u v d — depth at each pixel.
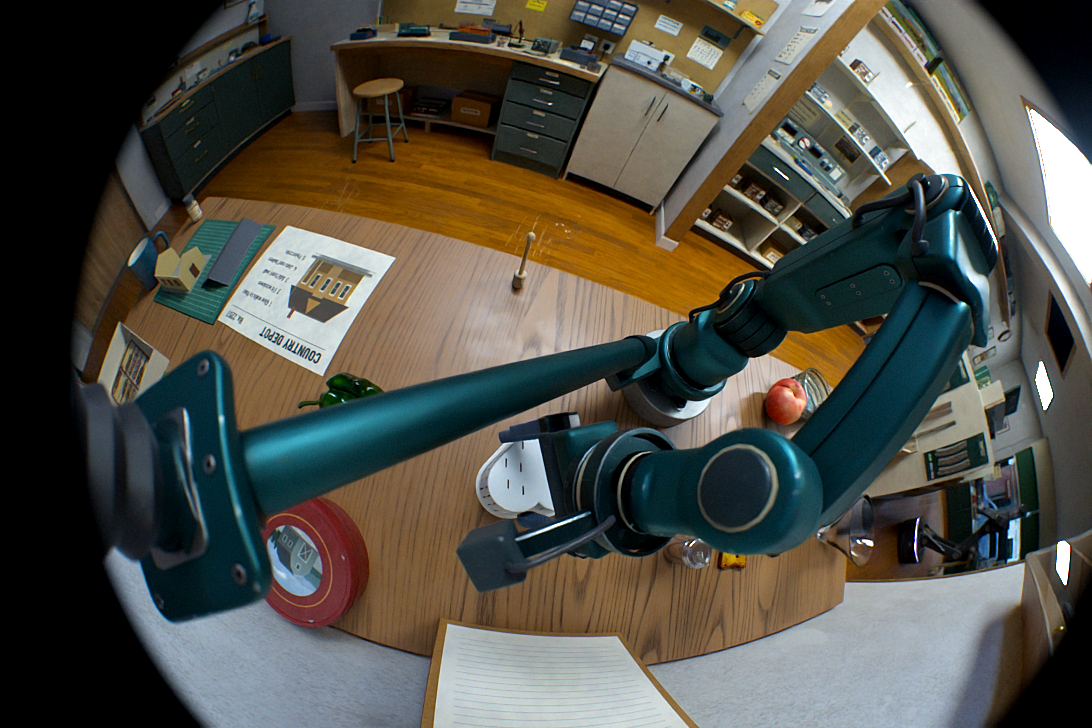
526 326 0.441
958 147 0.842
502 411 0.129
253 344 0.258
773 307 0.256
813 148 1.505
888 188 1.439
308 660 0.119
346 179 1.204
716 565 0.404
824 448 0.109
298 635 0.144
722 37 1.031
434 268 0.418
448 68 1.296
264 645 0.092
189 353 0.187
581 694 0.185
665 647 0.325
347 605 0.179
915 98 0.785
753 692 0.218
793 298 0.225
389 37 0.773
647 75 1.106
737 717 0.172
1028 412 1.924
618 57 1.099
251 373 0.247
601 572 0.346
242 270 0.267
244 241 0.270
